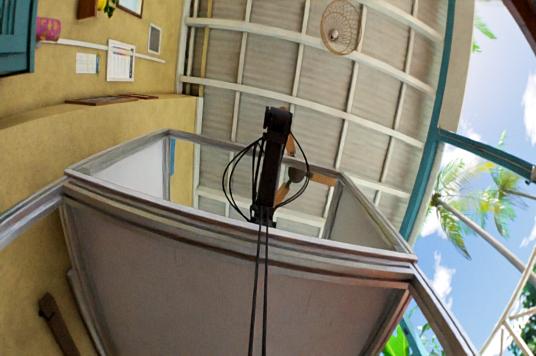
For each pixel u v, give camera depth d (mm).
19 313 360
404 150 2433
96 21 892
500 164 1068
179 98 1838
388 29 2033
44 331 483
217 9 2194
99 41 971
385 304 539
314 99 2394
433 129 2026
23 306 387
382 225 660
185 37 2217
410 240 2378
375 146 2473
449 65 1720
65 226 427
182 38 2145
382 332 521
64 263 656
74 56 794
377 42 2109
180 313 554
